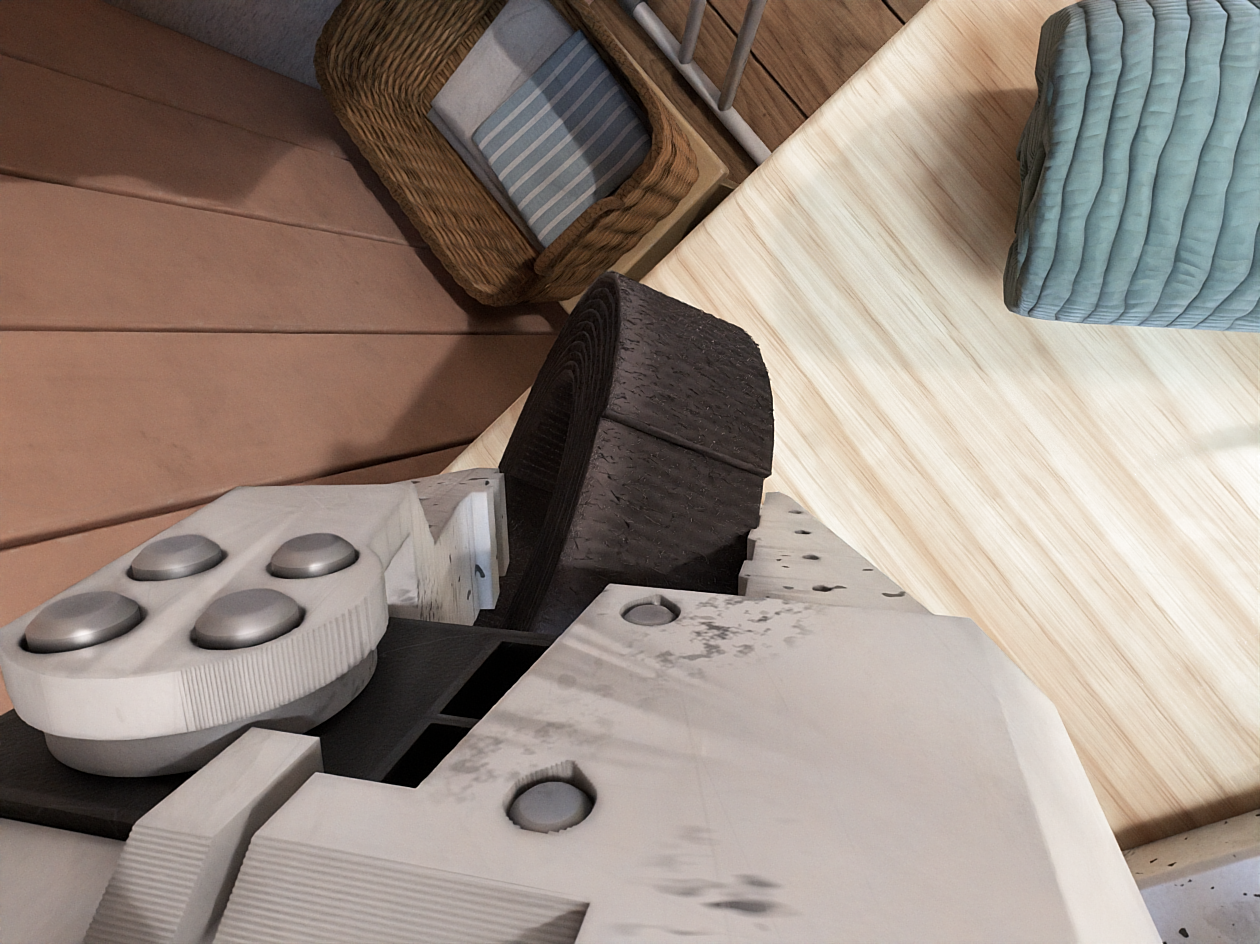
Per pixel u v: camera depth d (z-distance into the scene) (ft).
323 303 2.095
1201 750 0.592
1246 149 0.383
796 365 0.655
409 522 0.243
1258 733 0.578
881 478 0.644
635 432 0.316
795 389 0.658
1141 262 0.412
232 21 2.558
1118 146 0.401
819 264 0.637
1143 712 0.602
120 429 1.369
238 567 0.186
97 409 1.360
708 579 0.314
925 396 0.623
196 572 0.185
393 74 2.867
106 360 1.441
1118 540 0.591
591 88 2.701
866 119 0.609
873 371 0.634
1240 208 0.388
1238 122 0.382
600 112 2.700
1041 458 0.601
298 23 2.723
